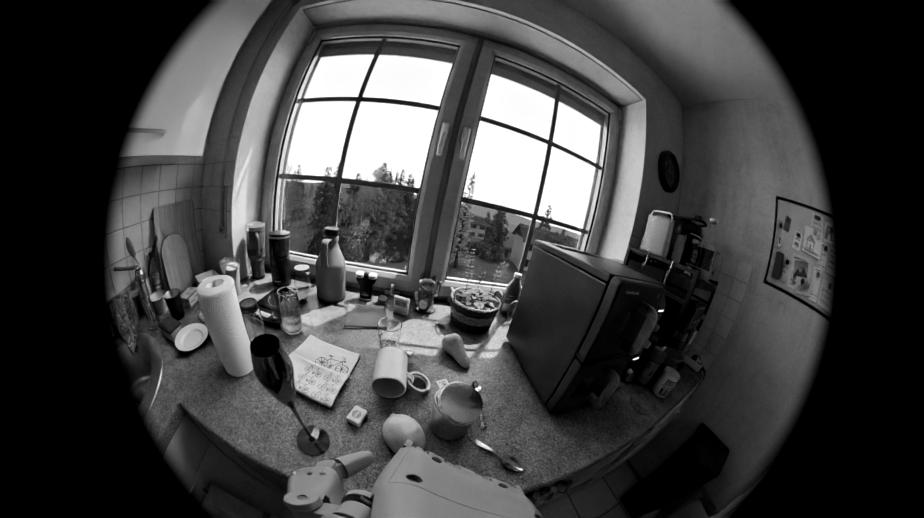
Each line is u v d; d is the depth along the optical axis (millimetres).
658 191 787
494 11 425
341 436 250
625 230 848
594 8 359
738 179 401
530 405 441
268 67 312
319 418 265
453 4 398
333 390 332
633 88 599
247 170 478
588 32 478
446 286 910
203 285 179
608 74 594
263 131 488
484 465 268
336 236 653
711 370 474
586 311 383
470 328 720
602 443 304
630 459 676
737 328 390
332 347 461
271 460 122
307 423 240
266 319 425
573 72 702
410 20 493
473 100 699
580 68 644
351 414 296
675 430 513
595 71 618
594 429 352
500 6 409
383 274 848
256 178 552
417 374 459
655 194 787
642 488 353
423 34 551
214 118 271
